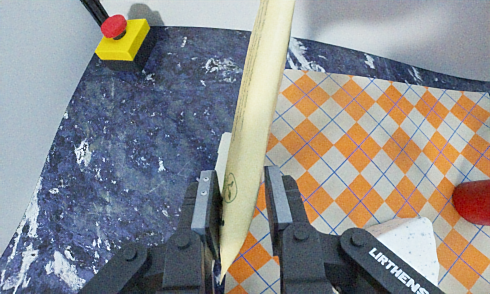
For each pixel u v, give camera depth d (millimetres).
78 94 337
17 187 260
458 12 219
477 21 223
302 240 68
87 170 291
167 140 297
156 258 71
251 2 293
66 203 276
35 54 255
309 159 275
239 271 238
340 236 73
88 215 269
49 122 299
